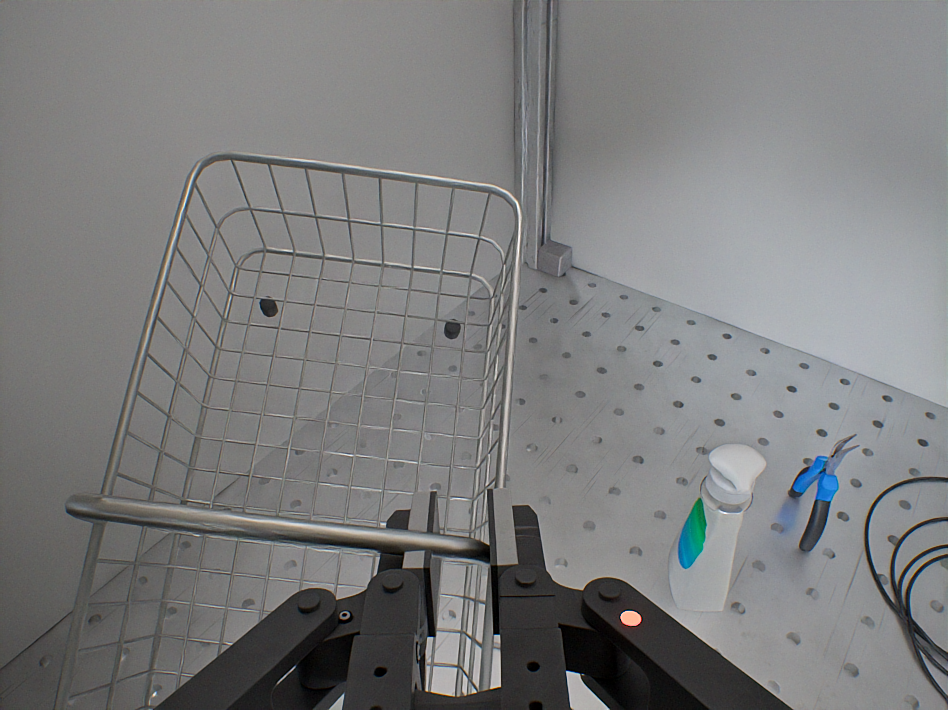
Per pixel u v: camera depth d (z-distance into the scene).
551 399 0.779
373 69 0.636
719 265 0.837
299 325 0.690
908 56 0.581
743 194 0.765
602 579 0.147
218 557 0.626
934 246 0.659
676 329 0.872
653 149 0.806
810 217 0.728
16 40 0.383
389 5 0.620
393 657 0.121
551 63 0.813
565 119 0.860
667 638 0.129
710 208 0.801
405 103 0.691
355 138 0.653
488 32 0.753
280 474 0.704
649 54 0.741
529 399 0.780
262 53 0.531
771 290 0.809
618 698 0.139
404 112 0.695
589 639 0.141
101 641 0.559
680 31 0.705
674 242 0.861
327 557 0.624
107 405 0.538
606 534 0.633
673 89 0.747
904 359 0.745
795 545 0.613
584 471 0.694
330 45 0.583
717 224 0.807
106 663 0.543
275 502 0.675
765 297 0.820
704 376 0.800
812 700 0.502
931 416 0.739
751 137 0.721
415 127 0.718
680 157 0.789
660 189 0.831
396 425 0.755
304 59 0.567
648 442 0.722
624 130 0.816
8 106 0.394
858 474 0.674
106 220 0.479
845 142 0.661
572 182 0.910
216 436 0.653
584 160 0.878
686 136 0.769
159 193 0.506
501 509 0.177
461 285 0.915
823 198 0.707
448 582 0.600
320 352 0.733
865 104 0.629
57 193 0.442
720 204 0.790
